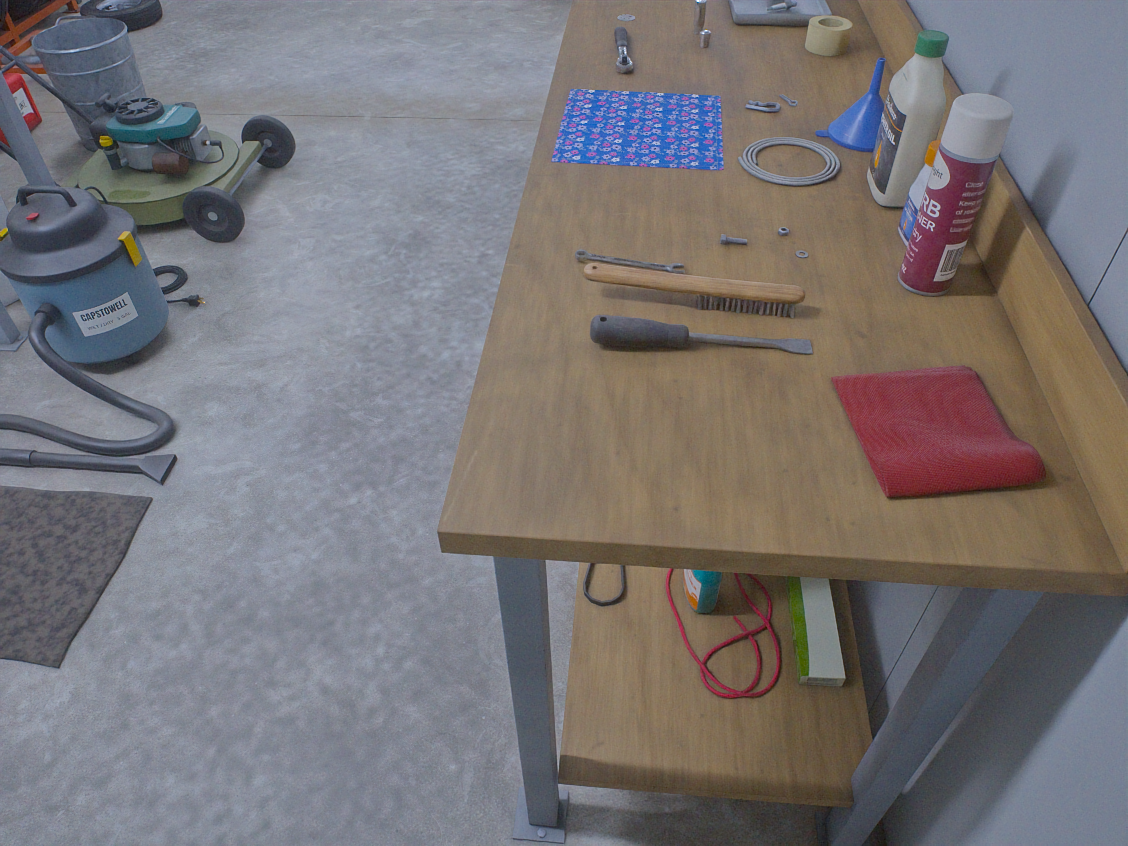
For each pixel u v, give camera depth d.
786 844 1.412
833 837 1.371
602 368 0.940
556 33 4.101
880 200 1.175
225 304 2.537
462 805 1.467
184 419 2.179
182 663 1.672
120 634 1.721
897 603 1.422
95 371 2.322
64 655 1.687
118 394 2.140
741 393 0.908
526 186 1.235
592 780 1.300
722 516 0.787
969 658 0.927
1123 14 0.821
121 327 2.216
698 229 1.144
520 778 1.500
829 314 1.005
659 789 1.297
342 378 2.285
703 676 1.416
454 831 1.436
